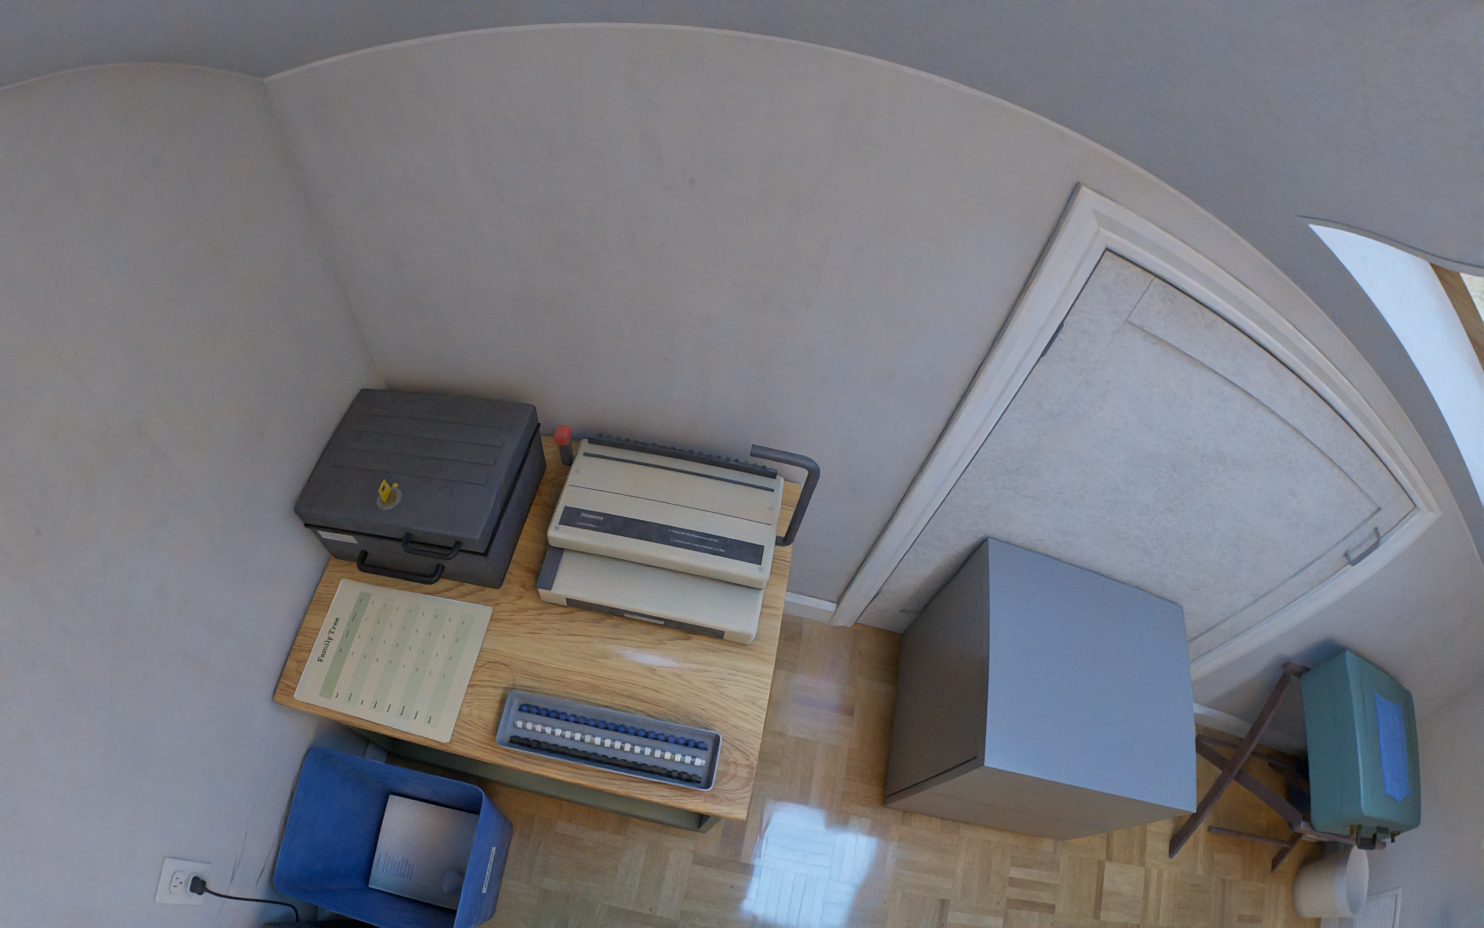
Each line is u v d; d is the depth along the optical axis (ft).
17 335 0.997
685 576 2.982
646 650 3.040
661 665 3.013
